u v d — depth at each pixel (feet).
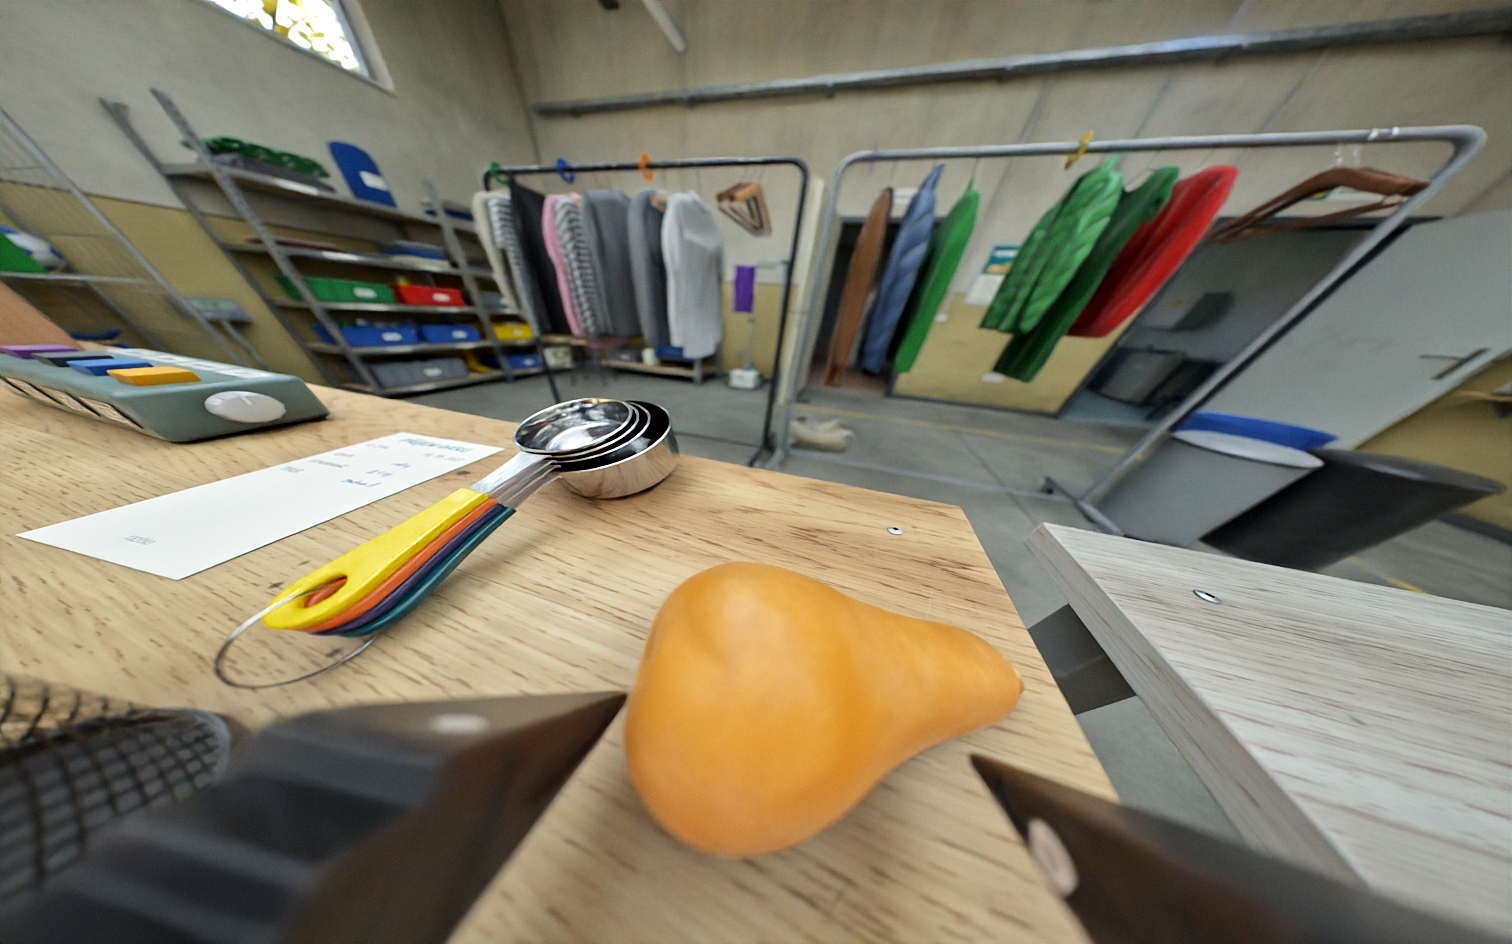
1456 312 5.831
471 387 9.351
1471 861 0.254
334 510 0.549
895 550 0.556
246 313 6.166
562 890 0.213
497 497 0.453
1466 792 0.295
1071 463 6.982
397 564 0.352
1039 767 0.291
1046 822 0.166
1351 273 7.336
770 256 10.277
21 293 4.613
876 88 7.569
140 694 0.295
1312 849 0.268
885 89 7.539
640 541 0.533
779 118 8.337
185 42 5.142
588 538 0.531
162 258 5.451
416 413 1.012
